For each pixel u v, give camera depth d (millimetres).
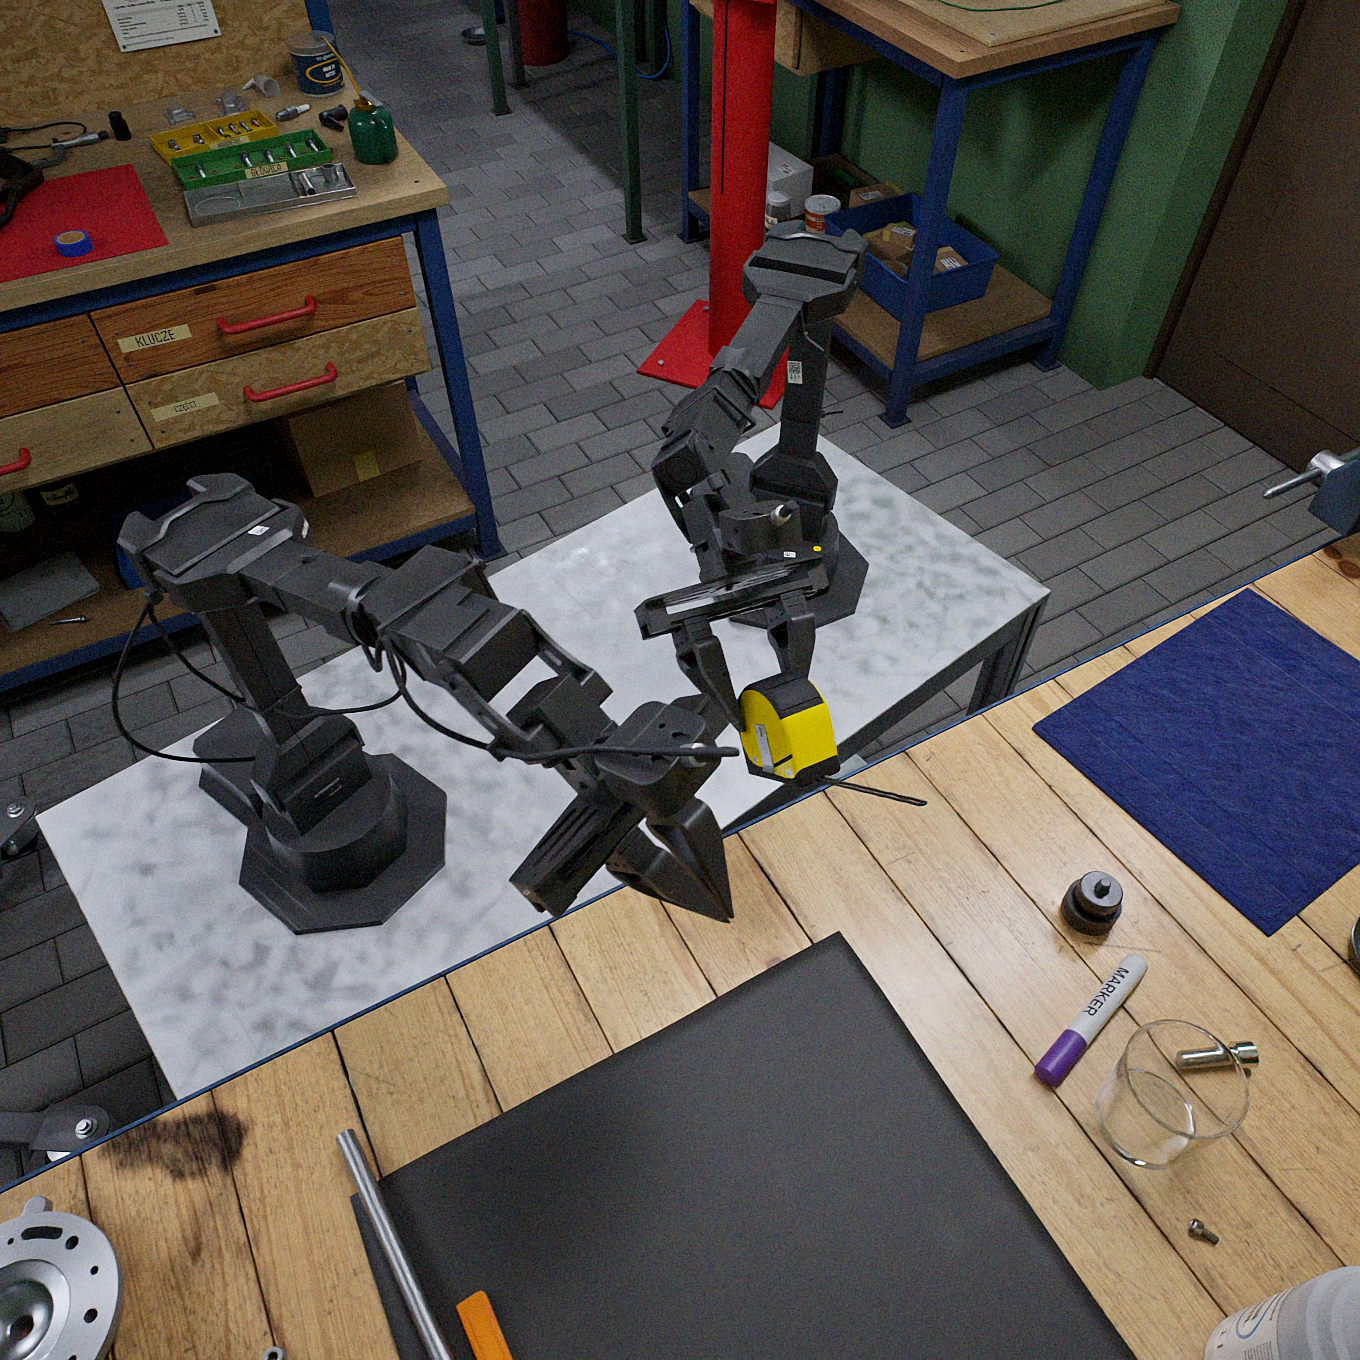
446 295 1948
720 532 774
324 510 2314
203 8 1958
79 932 1840
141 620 787
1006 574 1348
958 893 902
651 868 573
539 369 2940
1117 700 1033
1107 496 2580
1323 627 1100
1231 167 2457
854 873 915
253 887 1052
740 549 714
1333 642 1087
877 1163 758
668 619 774
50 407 1742
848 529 1404
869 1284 709
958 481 2620
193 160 1830
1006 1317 698
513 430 2760
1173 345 2802
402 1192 748
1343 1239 732
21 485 1805
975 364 2763
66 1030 1729
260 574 686
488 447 2713
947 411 2806
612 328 3071
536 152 3814
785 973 851
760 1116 779
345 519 2295
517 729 544
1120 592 2368
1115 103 2418
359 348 1935
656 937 877
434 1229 732
